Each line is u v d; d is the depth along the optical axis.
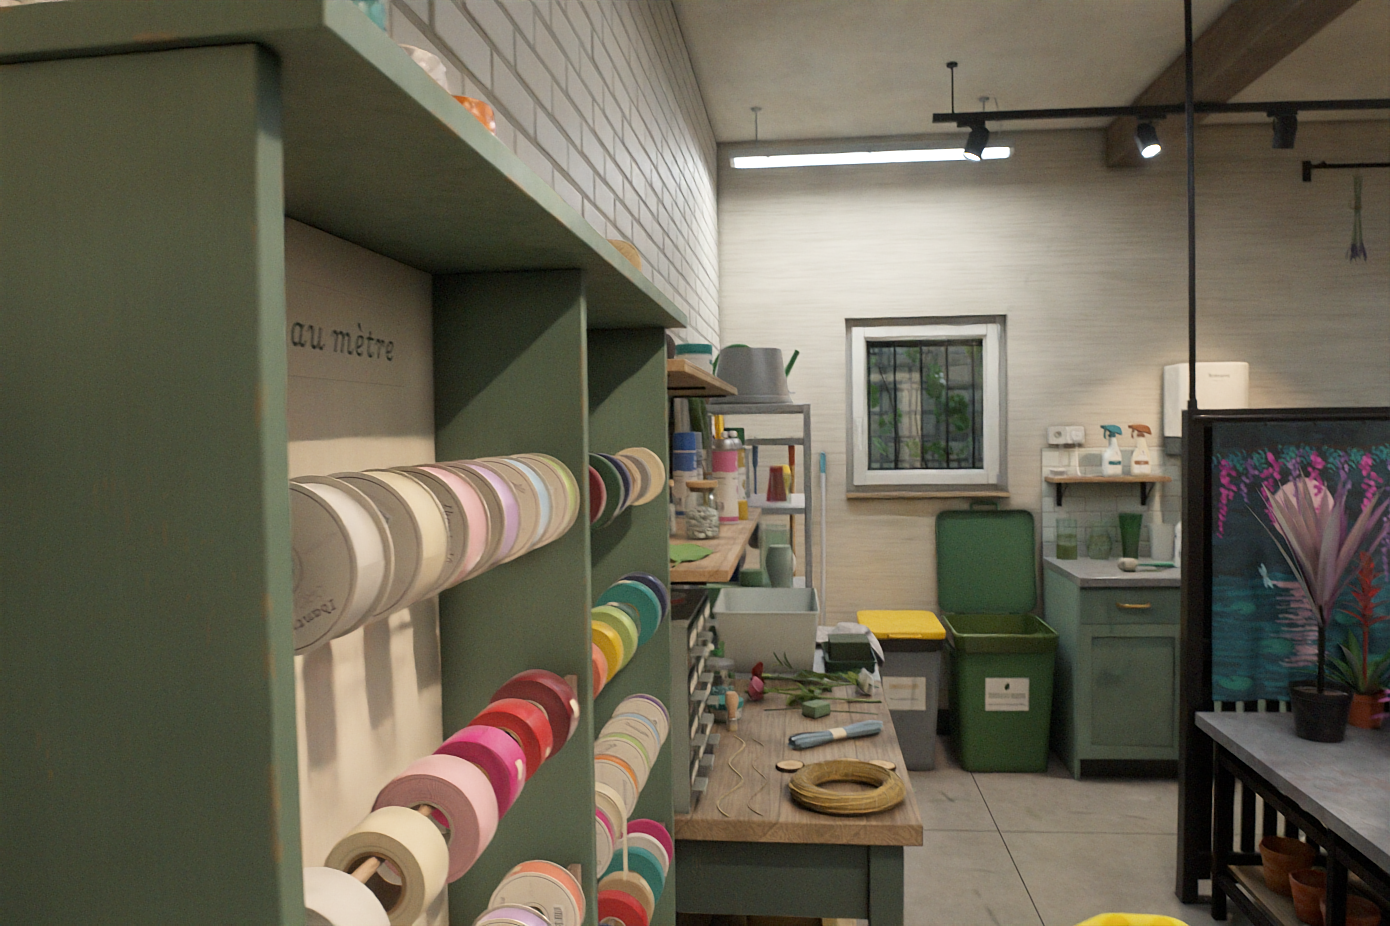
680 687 1.719
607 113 2.166
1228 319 4.693
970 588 4.811
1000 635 4.293
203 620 0.420
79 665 0.428
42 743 0.431
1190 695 3.082
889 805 1.706
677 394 2.871
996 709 4.332
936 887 3.272
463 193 0.688
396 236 0.835
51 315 0.424
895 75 4.001
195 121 0.413
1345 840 2.294
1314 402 4.661
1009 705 4.324
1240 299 4.684
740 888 1.734
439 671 1.048
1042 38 3.616
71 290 0.422
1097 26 3.503
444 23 1.168
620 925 1.400
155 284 0.418
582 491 1.027
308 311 0.776
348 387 0.845
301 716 0.758
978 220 4.810
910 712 4.376
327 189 0.668
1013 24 3.486
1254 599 3.033
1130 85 4.127
